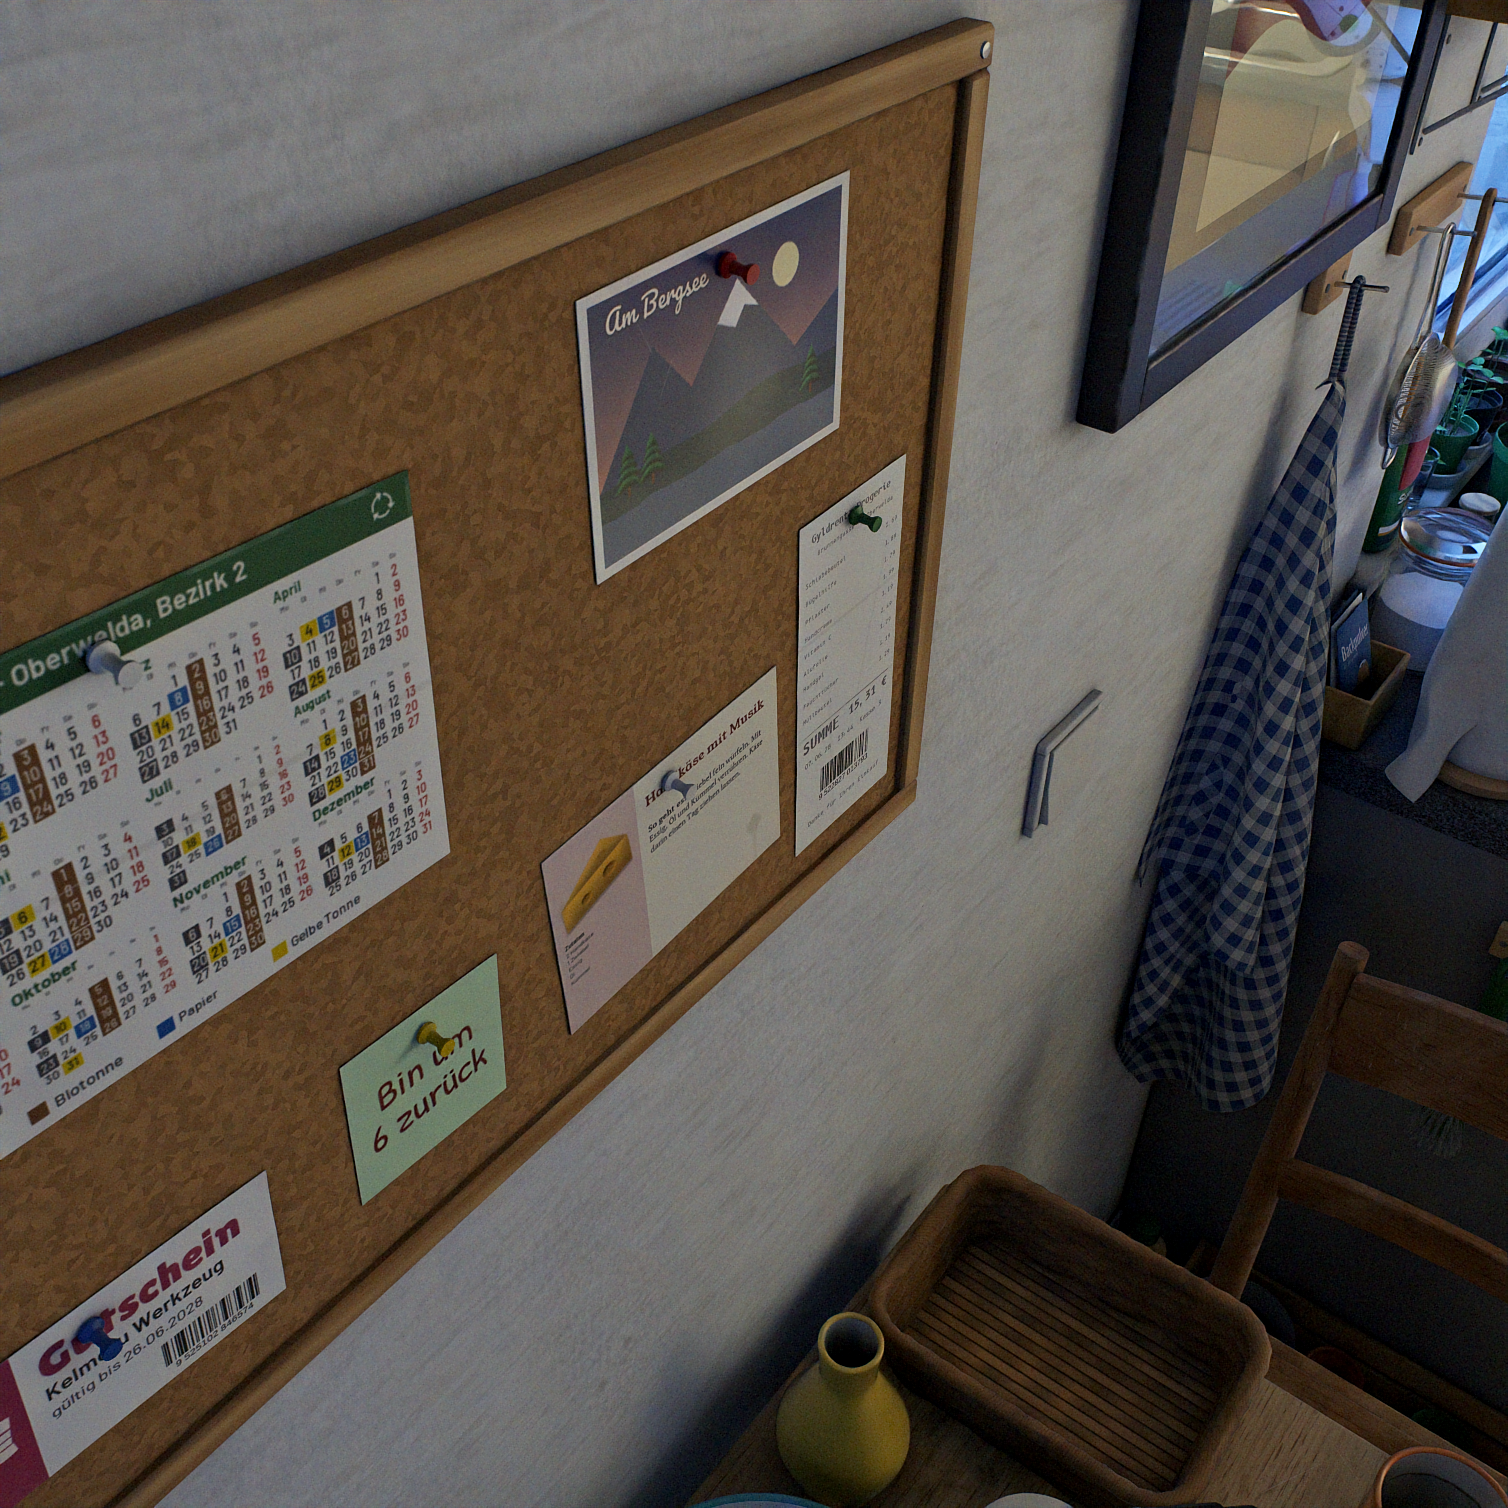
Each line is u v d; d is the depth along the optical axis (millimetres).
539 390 487
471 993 589
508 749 548
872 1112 1057
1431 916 1466
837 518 668
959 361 692
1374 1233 1335
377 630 471
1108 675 1089
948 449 717
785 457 615
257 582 426
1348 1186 1323
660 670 606
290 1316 580
